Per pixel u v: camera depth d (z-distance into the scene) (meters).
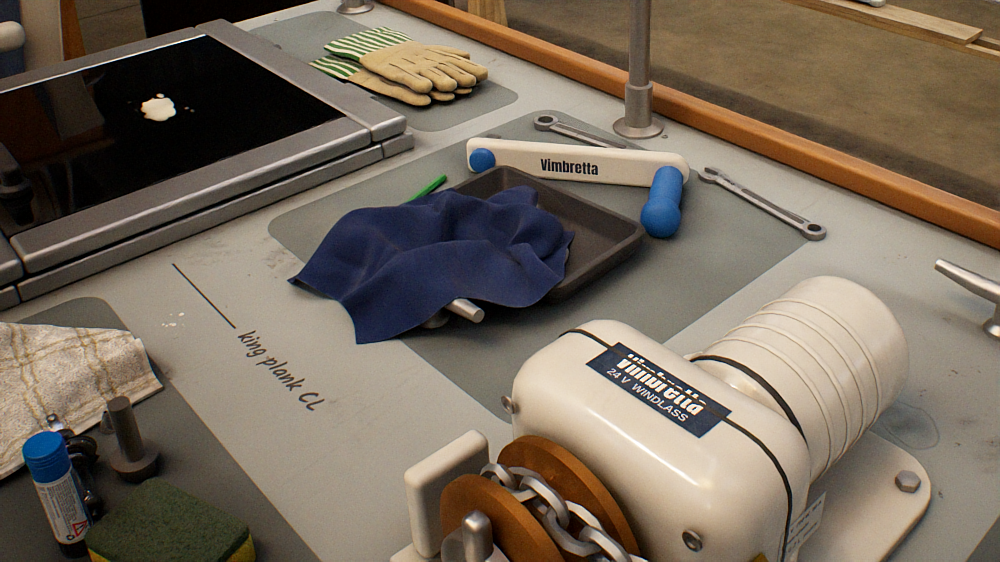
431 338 0.823
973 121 3.021
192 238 0.969
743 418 0.529
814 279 0.692
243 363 0.790
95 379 0.728
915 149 2.849
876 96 3.208
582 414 0.547
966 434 0.703
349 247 0.884
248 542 0.593
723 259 0.930
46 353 0.761
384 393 0.758
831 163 1.053
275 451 0.697
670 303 0.866
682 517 0.491
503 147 1.073
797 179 1.074
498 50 1.447
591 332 0.604
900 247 0.943
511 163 1.078
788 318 0.641
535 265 0.849
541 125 1.192
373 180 1.081
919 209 0.984
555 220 0.916
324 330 0.832
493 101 1.277
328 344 0.815
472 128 1.203
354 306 0.837
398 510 0.647
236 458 0.689
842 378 0.610
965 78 3.343
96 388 0.728
